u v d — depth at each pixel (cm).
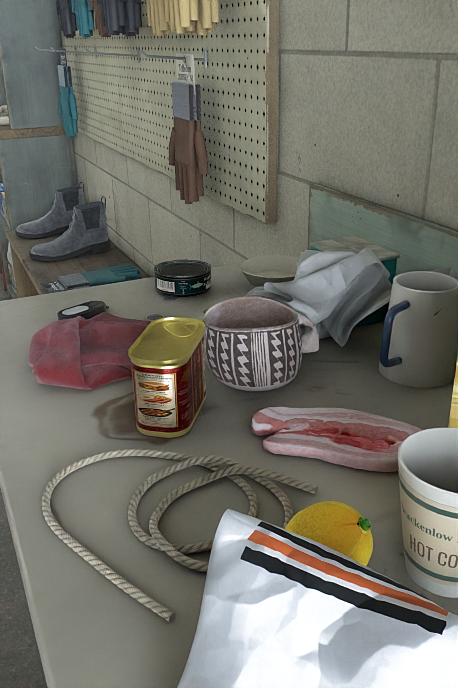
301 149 115.8
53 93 272.4
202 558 49.9
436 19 81.6
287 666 32.9
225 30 128.5
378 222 97.0
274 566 36.1
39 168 281.0
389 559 49.3
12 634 157.0
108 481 58.8
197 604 45.9
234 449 62.8
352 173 103.4
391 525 52.7
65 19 215.8
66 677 40.9
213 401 71.1
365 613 33.5
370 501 55.4
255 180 128.6
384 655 32.0
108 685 40.3
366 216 99.4
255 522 38.4
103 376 74.4
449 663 31.6
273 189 126.2
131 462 61.3
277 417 65.2
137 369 62.3
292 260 107.7
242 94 127.0
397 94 90.6
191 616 44.9
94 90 225.8
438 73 82.9
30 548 51.3
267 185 125.2
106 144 224.5
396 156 93.1
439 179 86.2
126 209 225.7
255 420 64.6
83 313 91.4
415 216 91.8
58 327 78.9
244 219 142.1
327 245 90.4
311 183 114.9
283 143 121.1
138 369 62.2
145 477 59.2
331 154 107.7
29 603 46.7
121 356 76.8
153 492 57.2
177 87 139.5
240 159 133.0
